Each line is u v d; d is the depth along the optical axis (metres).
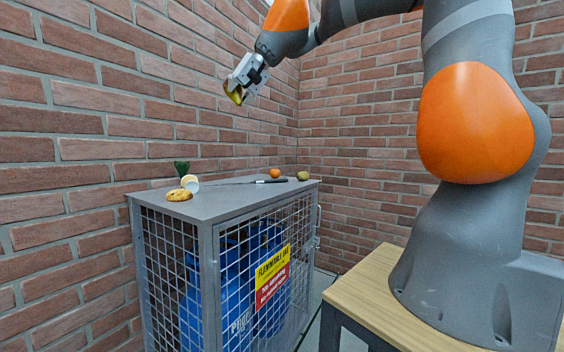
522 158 0.313
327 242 1.671
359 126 1.418
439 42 0.389
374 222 1.446
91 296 0.640
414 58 1.197
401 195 1.332
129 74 0.661
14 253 0.502
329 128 1.534
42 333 0.557
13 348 0.518
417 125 0.399
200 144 0.917
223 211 0.516
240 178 1.080
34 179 0.514
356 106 1.408
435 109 0.356
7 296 0.499
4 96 0.464
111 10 0.604
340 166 1.529
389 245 0.713
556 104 0.935
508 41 0.334
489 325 0.345
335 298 0.453
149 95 0.718
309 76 1.566
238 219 0.568
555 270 0.324
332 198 1.596
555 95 0.934
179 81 0.801
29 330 0.538
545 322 0.323
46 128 0.523
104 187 0.638
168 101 0.777
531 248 1.039
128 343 0.751
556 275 0.317
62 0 0.521
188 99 0.841
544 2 0.917
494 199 0.377
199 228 0.477
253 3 1.097
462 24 0.359
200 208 0.537
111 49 0.615
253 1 1.096
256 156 1.272
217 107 0.975
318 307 1.307
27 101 0.493
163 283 0.843
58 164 0.549
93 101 0.593
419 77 1.197
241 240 1.238
